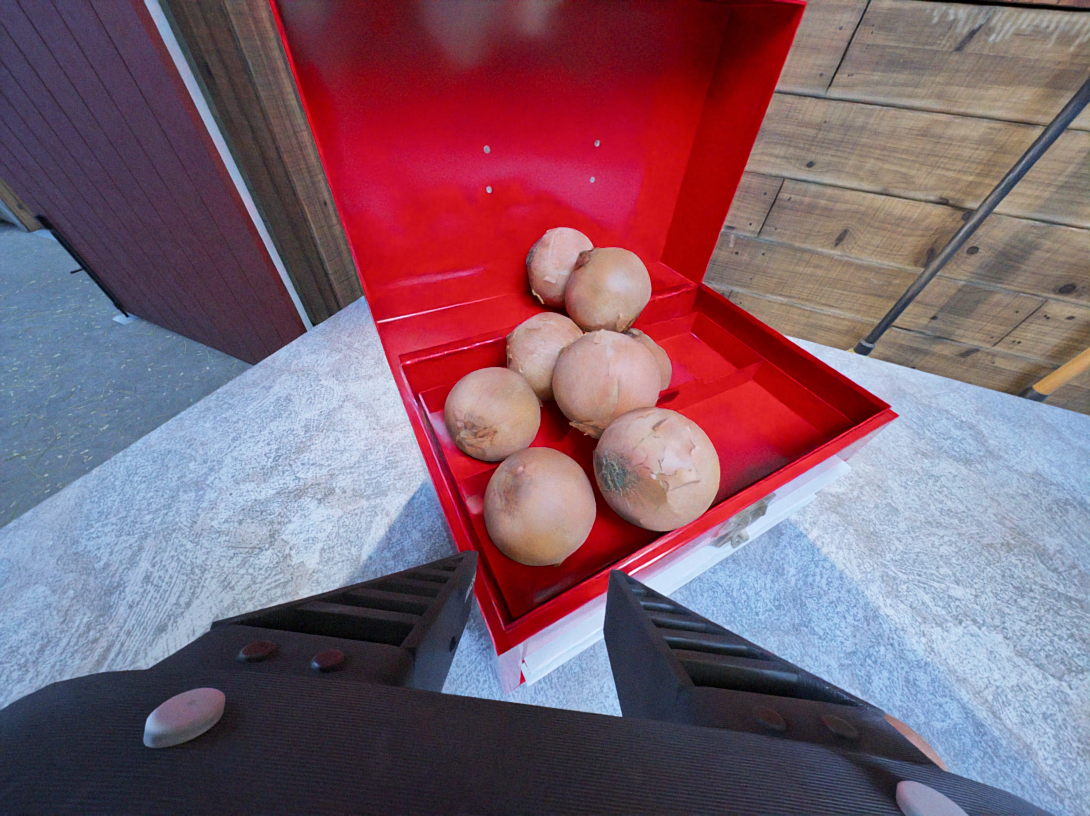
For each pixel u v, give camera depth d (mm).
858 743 54
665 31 307
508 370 280
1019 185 704
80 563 347
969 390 611
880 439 522
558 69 288
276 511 393
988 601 376
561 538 208
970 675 331
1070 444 539
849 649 339
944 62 642
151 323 1842
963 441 530
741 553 394
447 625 87
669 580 256
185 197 1054
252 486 411
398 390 286
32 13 838
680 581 307
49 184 1322
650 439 199
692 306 454
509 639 177
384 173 278
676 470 190
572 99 307
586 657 321
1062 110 591
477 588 191
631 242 436
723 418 355
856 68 683
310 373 539
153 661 300
